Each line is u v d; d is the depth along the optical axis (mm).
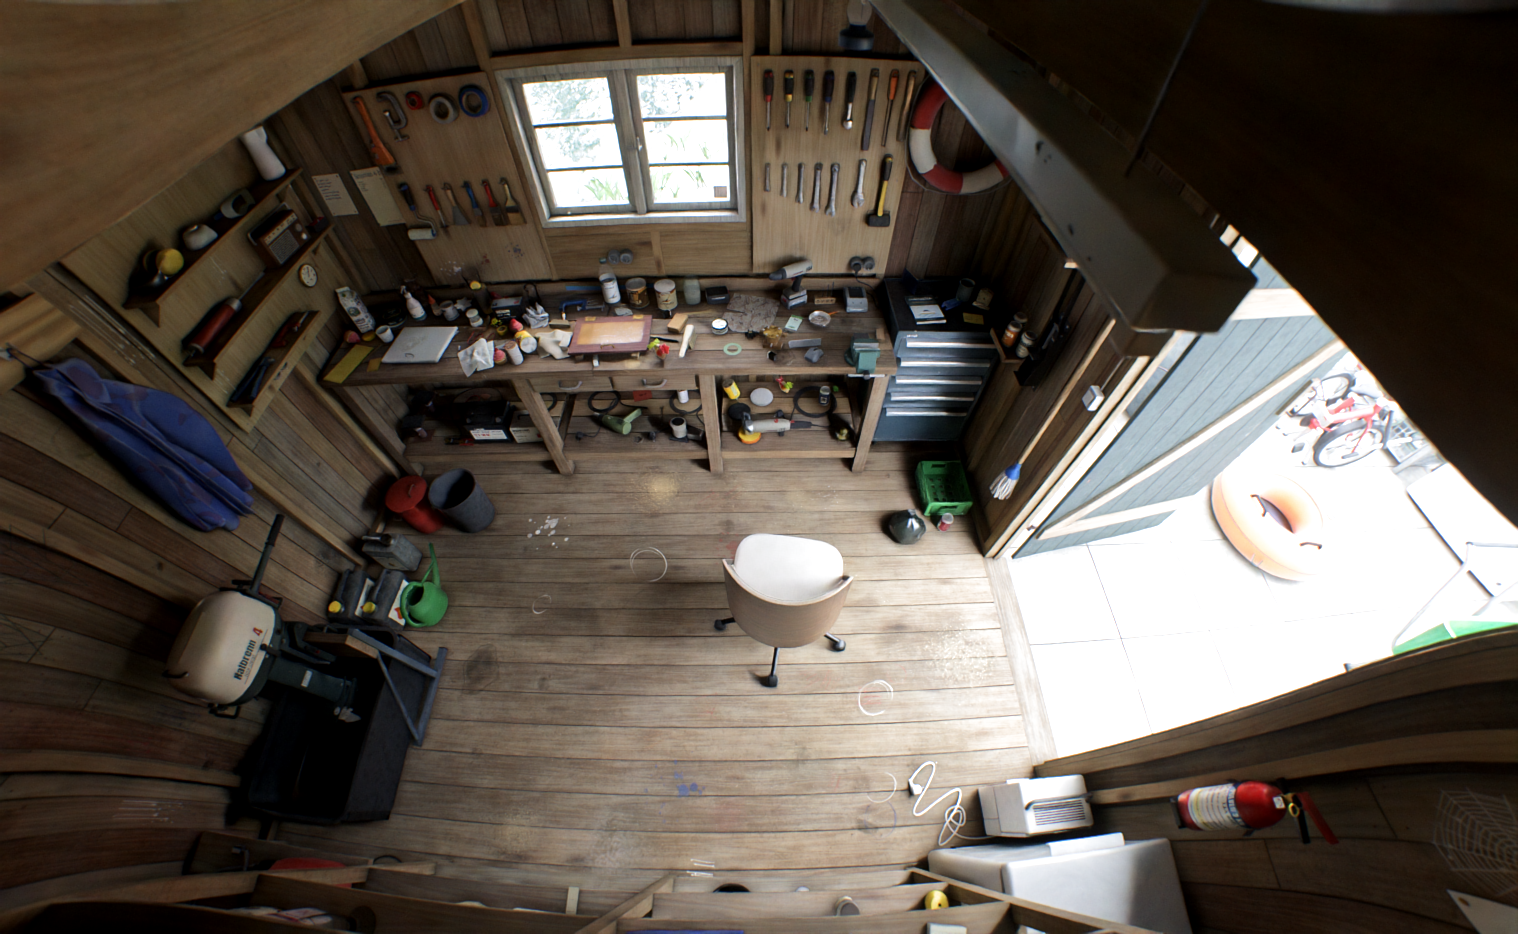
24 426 1170
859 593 2618
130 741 1399
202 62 352
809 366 2314
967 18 1687
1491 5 133
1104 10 365
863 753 2181
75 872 1237
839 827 2013
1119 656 2403
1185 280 255
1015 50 1766
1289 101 226
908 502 2937
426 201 2177
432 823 1979
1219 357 1525
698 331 2454
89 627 1313
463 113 1881
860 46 1470
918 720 2258
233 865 1498
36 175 262
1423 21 170
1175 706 2247
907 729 2236
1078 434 1874
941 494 2969
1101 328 1776
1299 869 933
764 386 3157
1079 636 2469
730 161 2169
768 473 3052
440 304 2491
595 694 2329
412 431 2984
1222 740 1165
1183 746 1300
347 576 2386
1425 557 2665
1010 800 1772
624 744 2199
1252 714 1081
